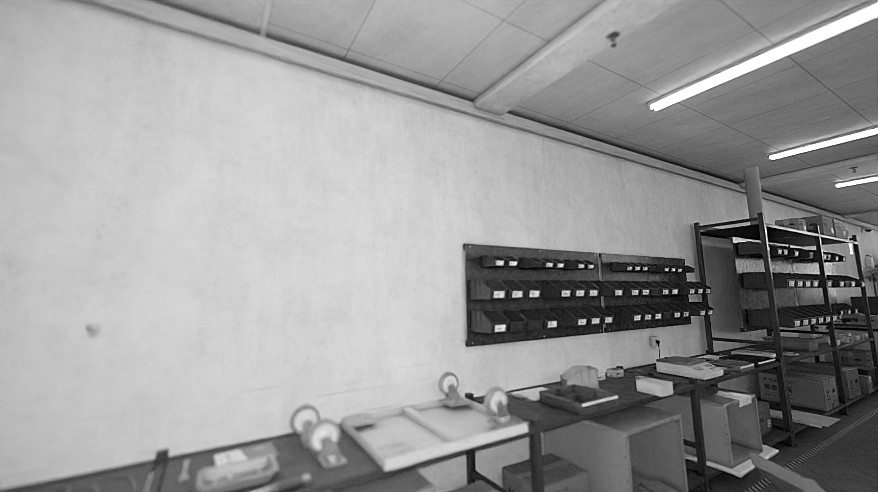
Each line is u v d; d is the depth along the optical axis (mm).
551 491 1926
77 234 1485
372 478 1345
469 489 1887
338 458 1423
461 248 2437
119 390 1493
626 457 1992
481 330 2269
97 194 1530
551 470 2078
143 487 1266
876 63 2280
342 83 2144
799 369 4505
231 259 1748
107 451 1455
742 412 2887
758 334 4567
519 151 2822
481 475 2116
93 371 1461
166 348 1585
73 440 1411
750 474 2727
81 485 1290
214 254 1716
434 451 1453
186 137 1715
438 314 2288
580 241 3062
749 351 3706
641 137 3288
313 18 1824
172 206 1656
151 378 1548
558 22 1877
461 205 2479
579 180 3151
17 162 1424
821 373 4340
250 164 1840
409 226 2257
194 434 1599
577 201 3104
